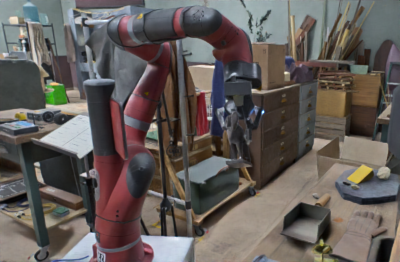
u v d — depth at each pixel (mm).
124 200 985
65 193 2410
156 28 900
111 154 963
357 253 908
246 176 3037
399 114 98
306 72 3934
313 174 3586
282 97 3269
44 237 2063
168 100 2201
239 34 895
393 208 1193
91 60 2360
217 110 861
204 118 2667
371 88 4922
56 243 2283
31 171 1935
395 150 100
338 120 4772
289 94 3413
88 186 1838
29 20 6824
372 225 1044
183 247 1182
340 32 4915
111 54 2154
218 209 2789
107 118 933
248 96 869
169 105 2209
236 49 892
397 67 4994
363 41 5316
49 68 7277
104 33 2171
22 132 1849
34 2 8213
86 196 2278
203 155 3088
